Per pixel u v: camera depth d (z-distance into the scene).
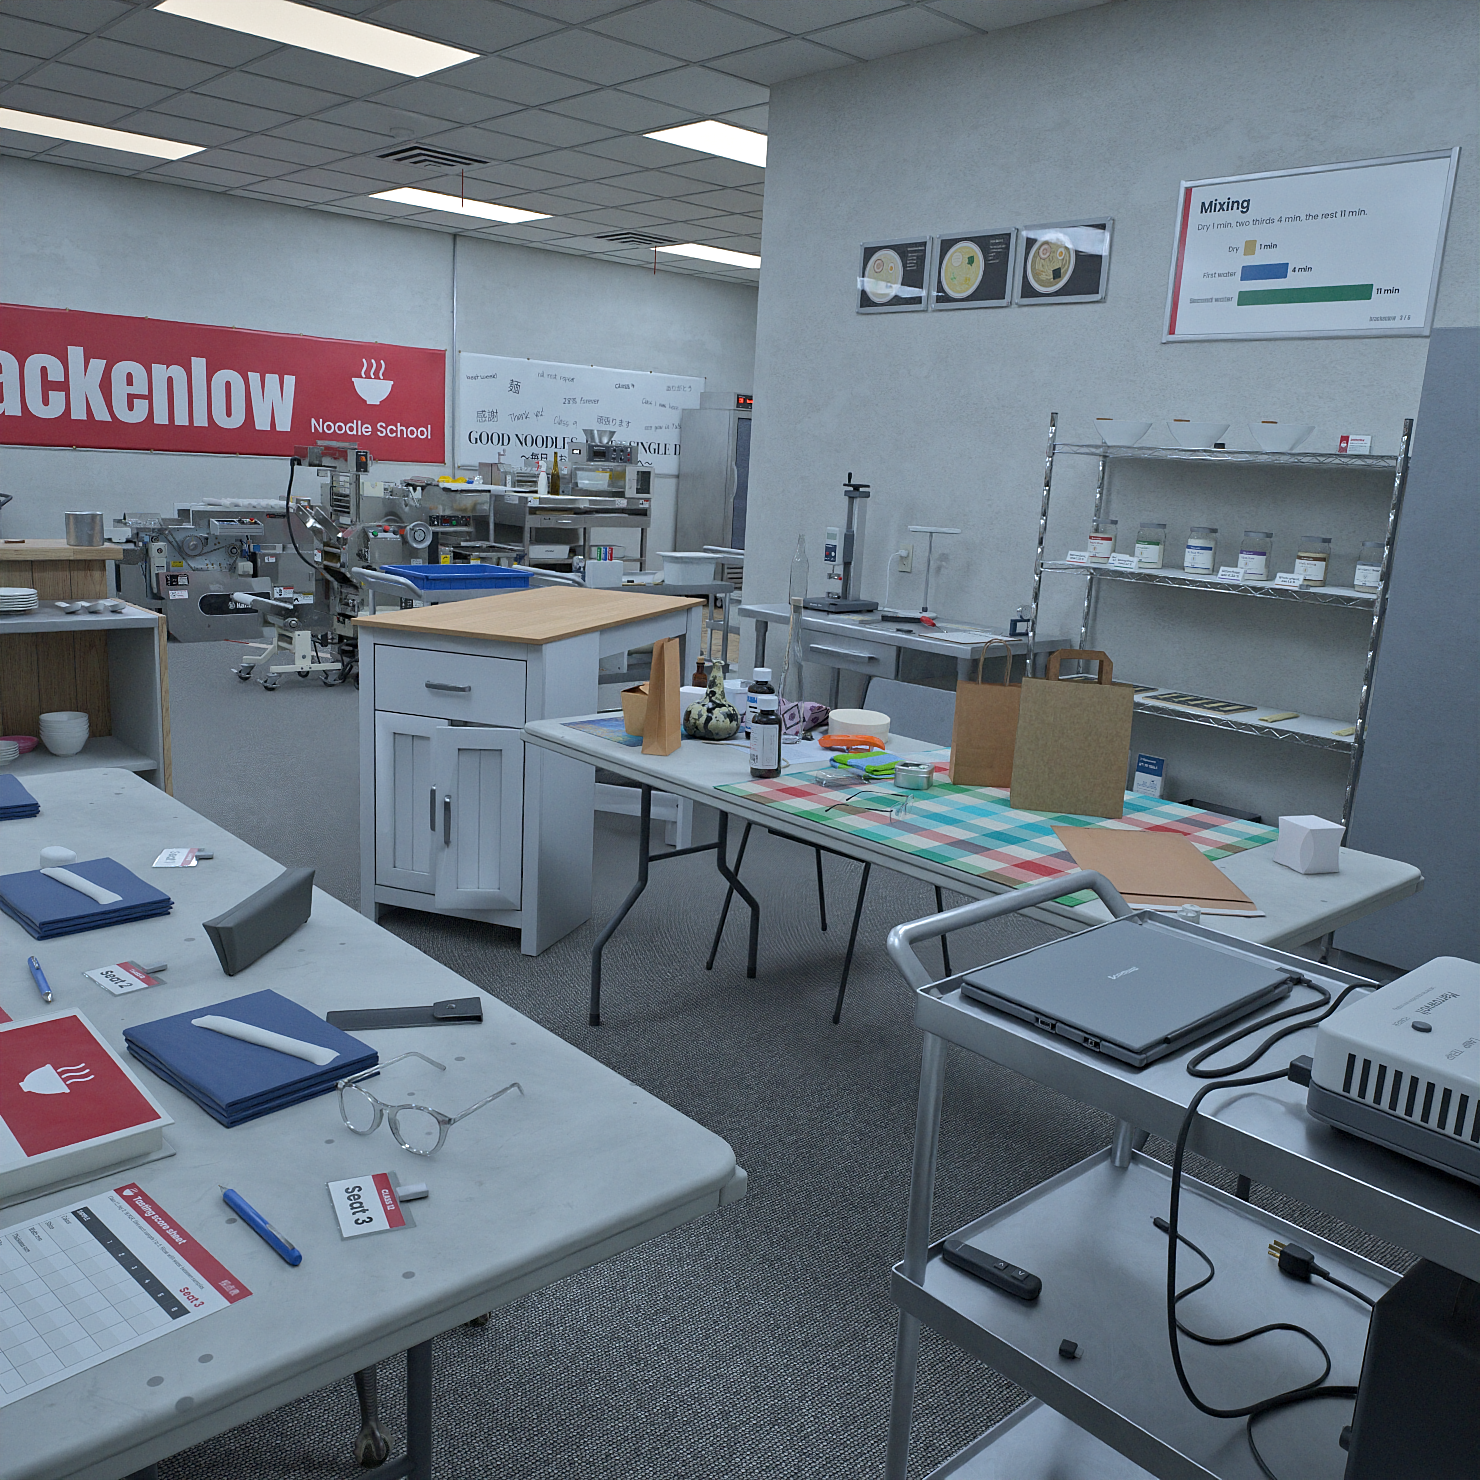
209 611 8.693
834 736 3.060
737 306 12.556
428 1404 1.290
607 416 11.784
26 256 8.515
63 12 5.331
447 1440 1.877
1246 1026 1.381
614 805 4.796
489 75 5.894
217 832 2.173
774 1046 3.193
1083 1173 1.708
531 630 3.582
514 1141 1.264
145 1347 0.954
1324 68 4.046
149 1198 1.136
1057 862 2.269
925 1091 1.401
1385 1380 1.142
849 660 4.955
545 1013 3.305
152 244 9.004
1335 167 4.041
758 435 6.057
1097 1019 1.323
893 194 5.332
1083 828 2.482
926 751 3.094
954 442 5.235
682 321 12.154
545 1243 1.107
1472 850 3.519
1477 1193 1.076
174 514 8.917
